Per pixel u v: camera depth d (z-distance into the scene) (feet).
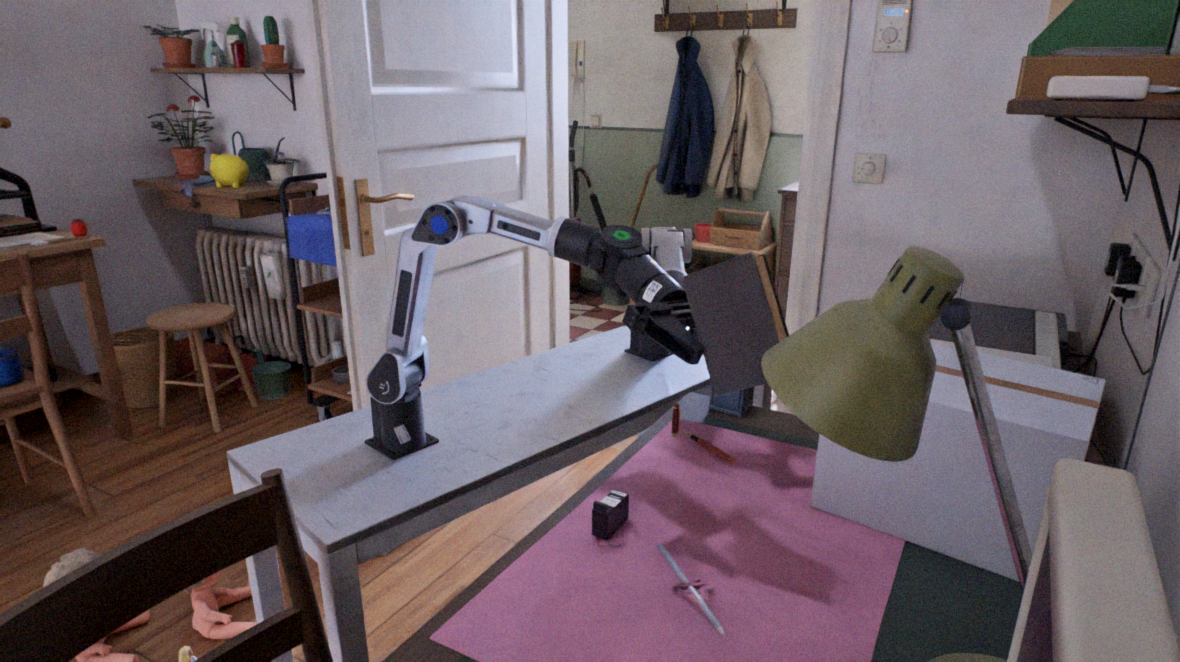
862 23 6.448
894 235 6.815
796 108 13.023
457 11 6.632
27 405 7.086
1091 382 3.121
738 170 13.425
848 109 6.703
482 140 7.231
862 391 1.925
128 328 11.061
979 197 6.381
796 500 3.452
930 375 1.968
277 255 10.293
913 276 1.889
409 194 6.217
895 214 6.759
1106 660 0.802
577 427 4.216
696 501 3.436
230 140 11.132
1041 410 2.853
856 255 7.036
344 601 3.260
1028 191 6.188
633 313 2.884
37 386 7.104
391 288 6.518
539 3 7.651
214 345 11.445
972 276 6.586
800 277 7.319
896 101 6.490
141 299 11.157
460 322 7.419
